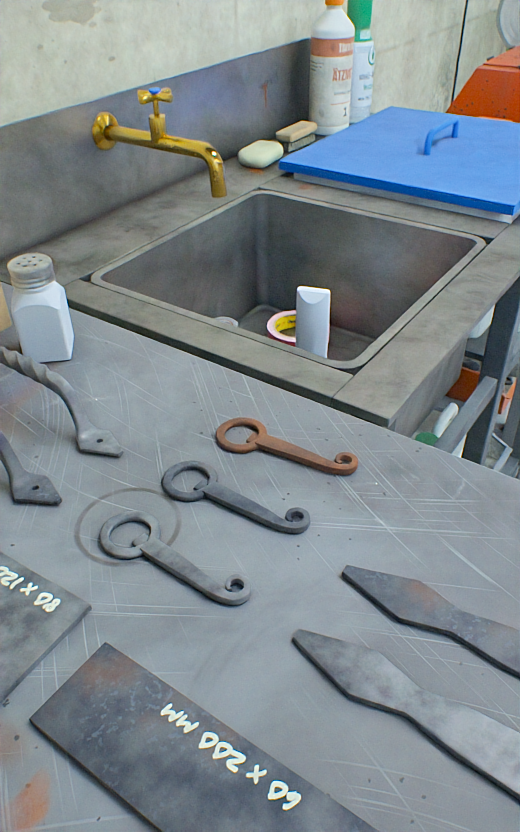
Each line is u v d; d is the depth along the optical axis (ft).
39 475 1.732
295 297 3.829
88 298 2.671
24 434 1.891
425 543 1.537
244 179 3.748
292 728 1.204
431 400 3.116
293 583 1.457
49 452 1.826
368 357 2.286
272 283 3.876
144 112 3.366
